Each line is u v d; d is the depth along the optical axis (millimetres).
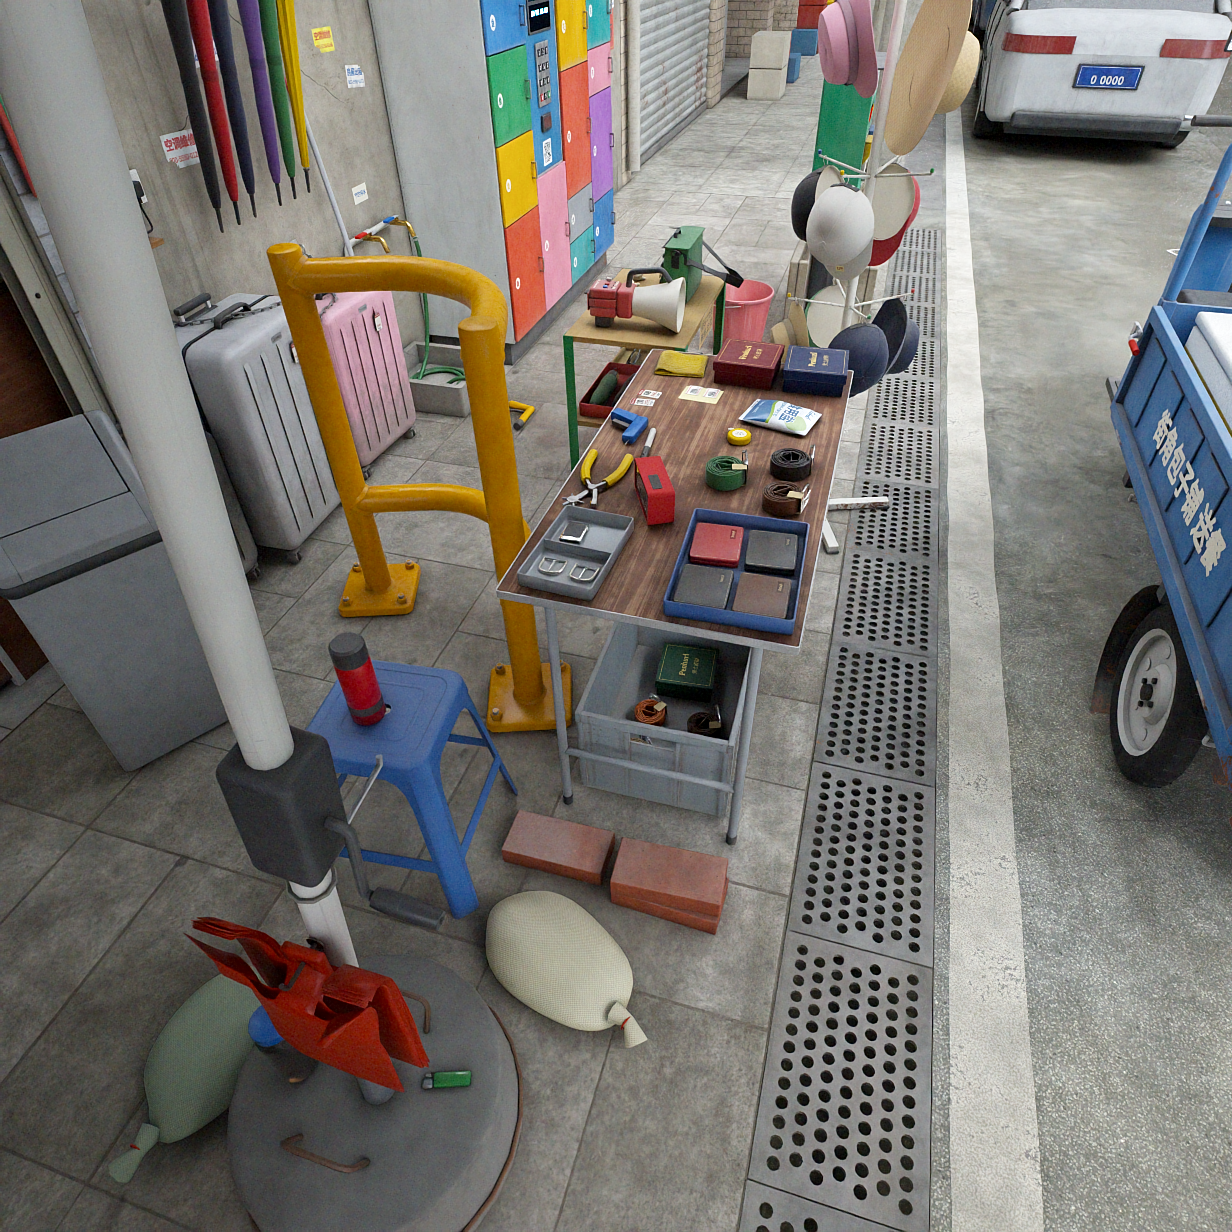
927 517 2942
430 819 1605
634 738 2075
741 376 2081
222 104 2345
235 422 2360
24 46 333
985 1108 1475
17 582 1665
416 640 2445
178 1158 1434
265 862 769
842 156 2522
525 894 1749
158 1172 1418
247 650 594
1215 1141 1429
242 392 2315
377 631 2479
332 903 875
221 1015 1534
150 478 481
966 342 4028
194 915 1784
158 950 1724
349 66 3017
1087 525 2841
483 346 1526
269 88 2509
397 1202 1211
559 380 3771
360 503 2335
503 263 3557
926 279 4709
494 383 1582
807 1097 1519
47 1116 1487
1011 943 1708
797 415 1922
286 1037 1035
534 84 3501
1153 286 4577
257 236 2731
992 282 4657
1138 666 2059
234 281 2669
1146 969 1662
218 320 2349
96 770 2090
